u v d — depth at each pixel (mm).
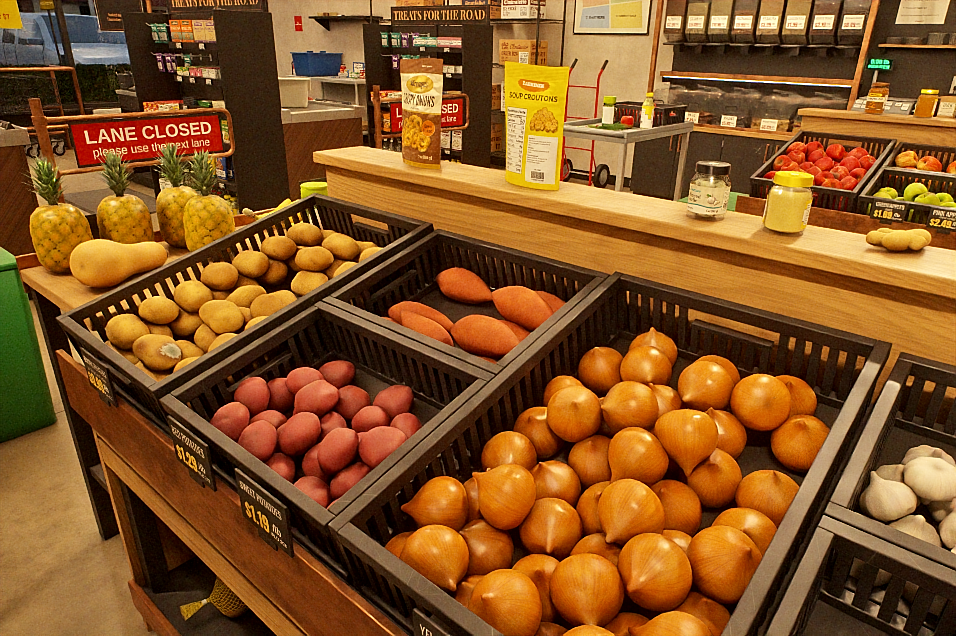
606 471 788
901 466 730
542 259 1120
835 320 882
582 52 6395
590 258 1117
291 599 799
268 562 813
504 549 712
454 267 1303
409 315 1095
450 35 5686
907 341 832
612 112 3730
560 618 662
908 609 631
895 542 591
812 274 885
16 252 3251
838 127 2903
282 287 1399
